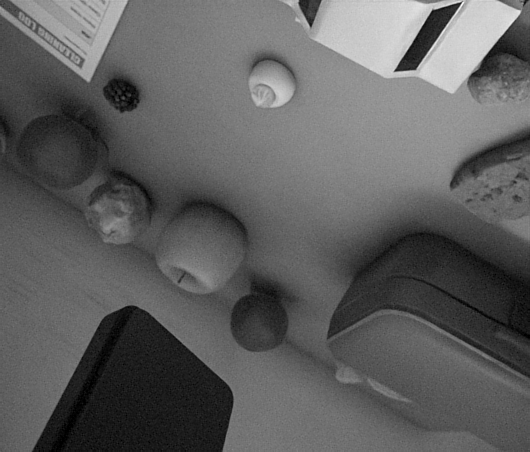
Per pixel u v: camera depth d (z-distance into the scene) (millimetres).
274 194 410
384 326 344
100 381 80
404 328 334
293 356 675
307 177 375
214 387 101
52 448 72
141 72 359
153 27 319
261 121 347
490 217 309
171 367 94
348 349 399
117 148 456
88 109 425
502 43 235
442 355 339
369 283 385
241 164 396
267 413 636
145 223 484
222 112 356
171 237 439
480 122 274
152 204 515
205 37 308
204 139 390
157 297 623
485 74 233
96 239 613
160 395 89
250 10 279
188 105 366
